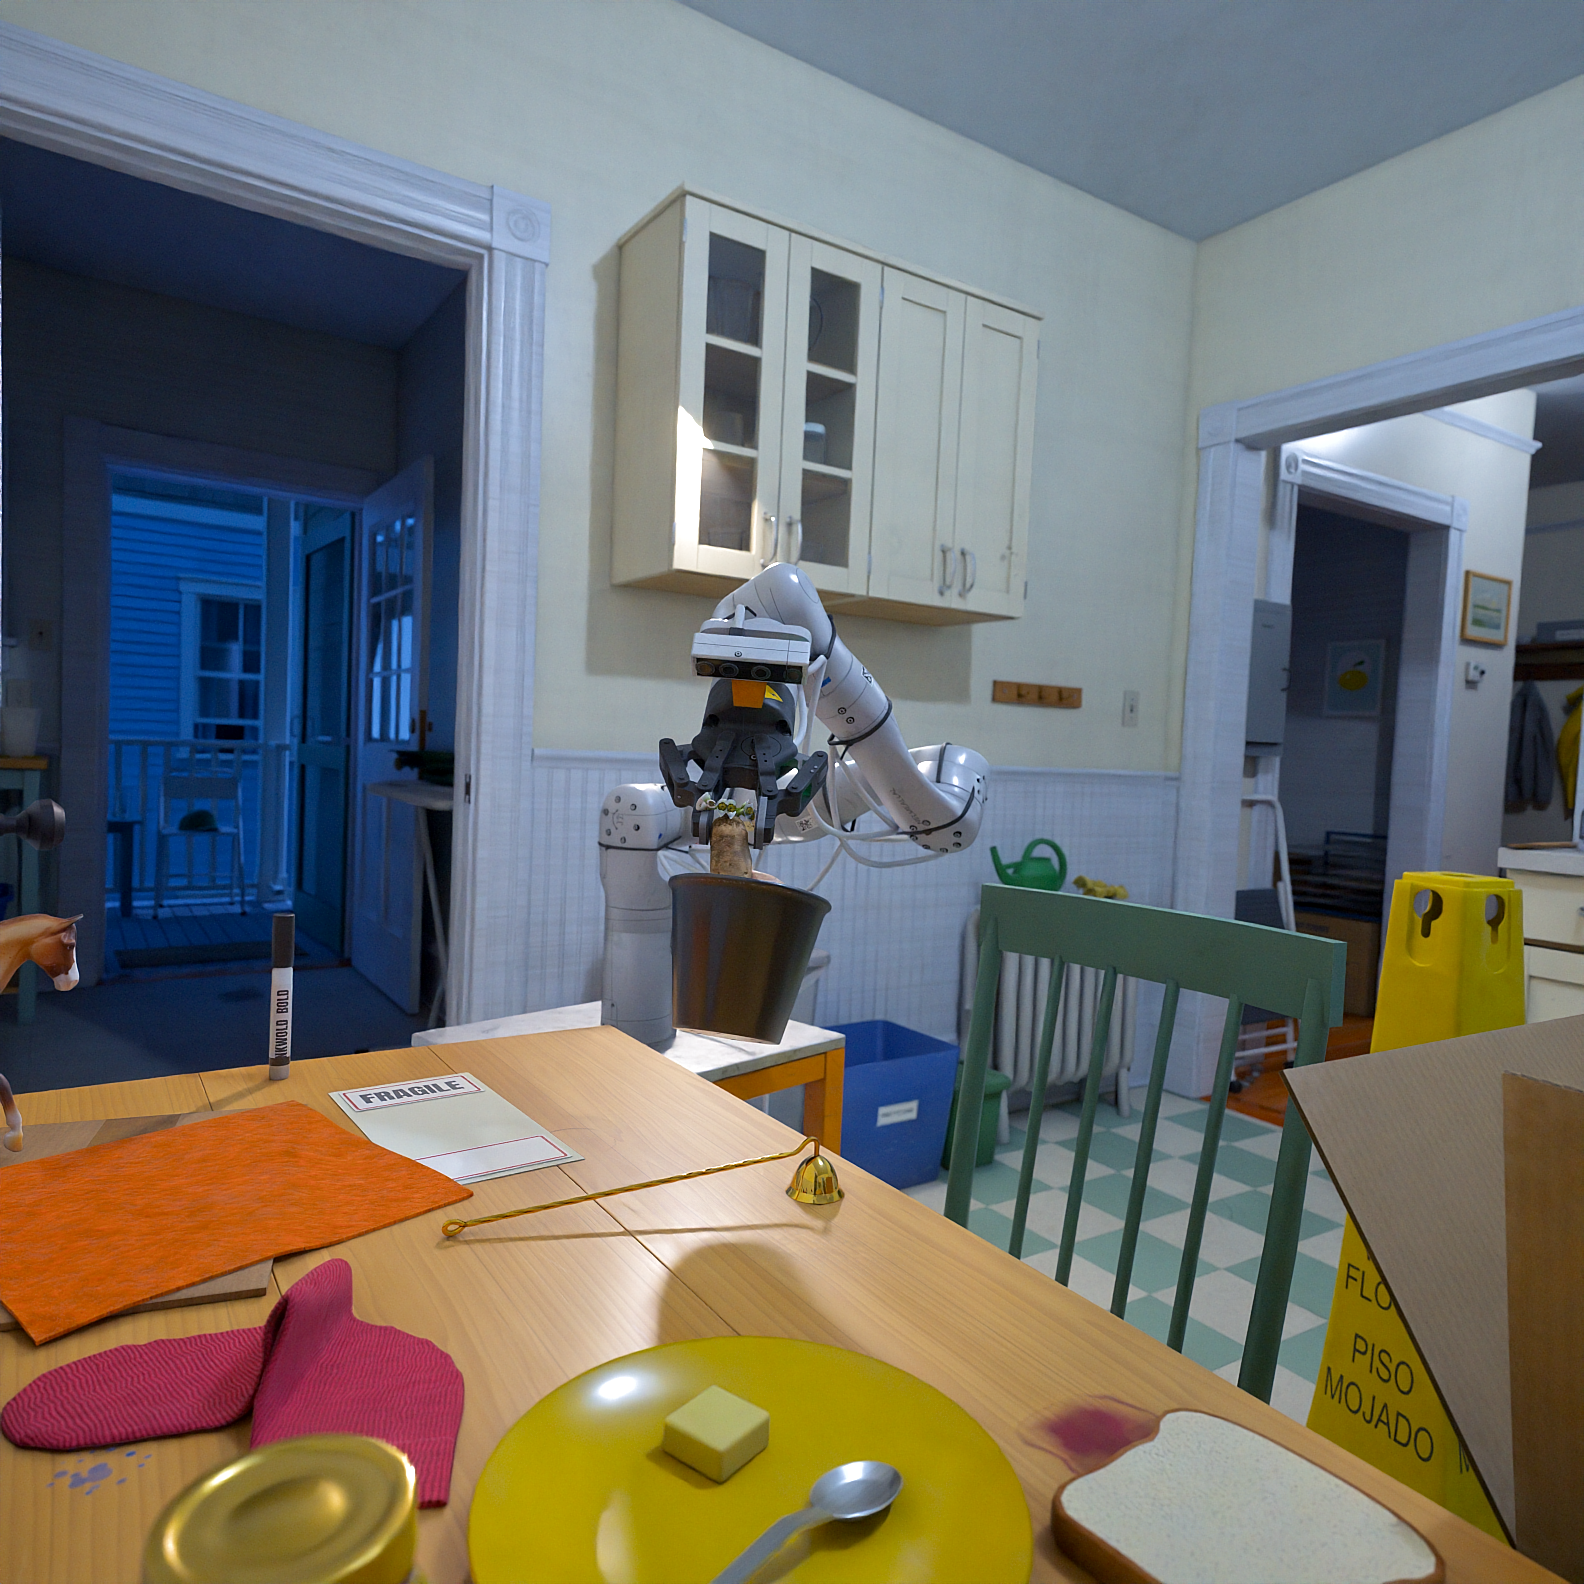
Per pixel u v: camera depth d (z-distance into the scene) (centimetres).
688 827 142.8
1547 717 618.1
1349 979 478.7
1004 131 293.9
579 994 249.2
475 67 225.9
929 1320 57.5
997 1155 288.1
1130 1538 40.3
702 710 263.0
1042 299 316.6
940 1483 43.3
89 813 427.5
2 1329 53.5
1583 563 613.6
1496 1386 53.4
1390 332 300.4
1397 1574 39.4
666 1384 48.6
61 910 424.5
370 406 476.5
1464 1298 55.5
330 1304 51.6
